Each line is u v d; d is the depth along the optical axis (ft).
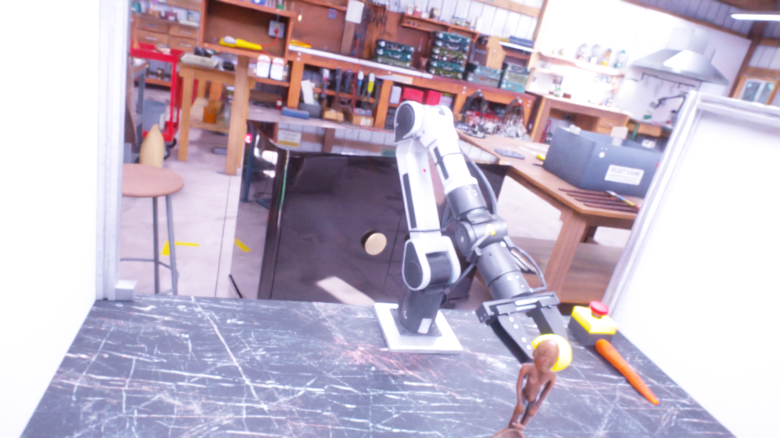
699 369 3.094
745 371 2.823
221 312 2.885
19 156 1.593
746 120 2.983
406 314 3.031
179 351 2.498
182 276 7.956
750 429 2.761
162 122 13.090
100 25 2.246
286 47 11.303
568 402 2.795
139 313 2.713
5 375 1.679
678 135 3.350
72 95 2.011
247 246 6.883
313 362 2.644
